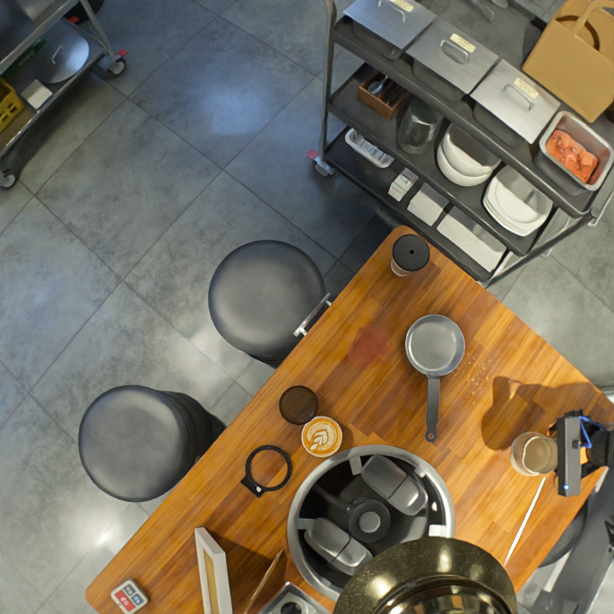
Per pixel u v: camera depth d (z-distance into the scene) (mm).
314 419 1033
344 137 1797
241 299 1435
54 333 1877
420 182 1757
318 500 1222
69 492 1754
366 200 1958
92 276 1919
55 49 1896
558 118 992
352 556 1190
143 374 1840
